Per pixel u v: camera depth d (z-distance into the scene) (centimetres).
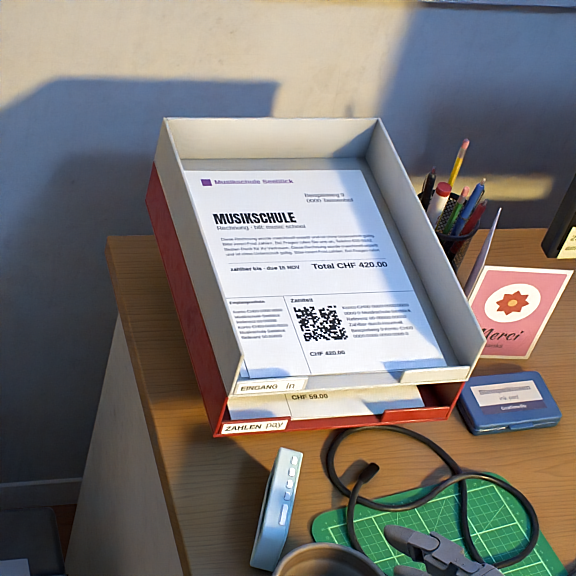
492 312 159.6
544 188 201.8
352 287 149.4
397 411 145.1
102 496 181.4
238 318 142.5
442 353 145.9
